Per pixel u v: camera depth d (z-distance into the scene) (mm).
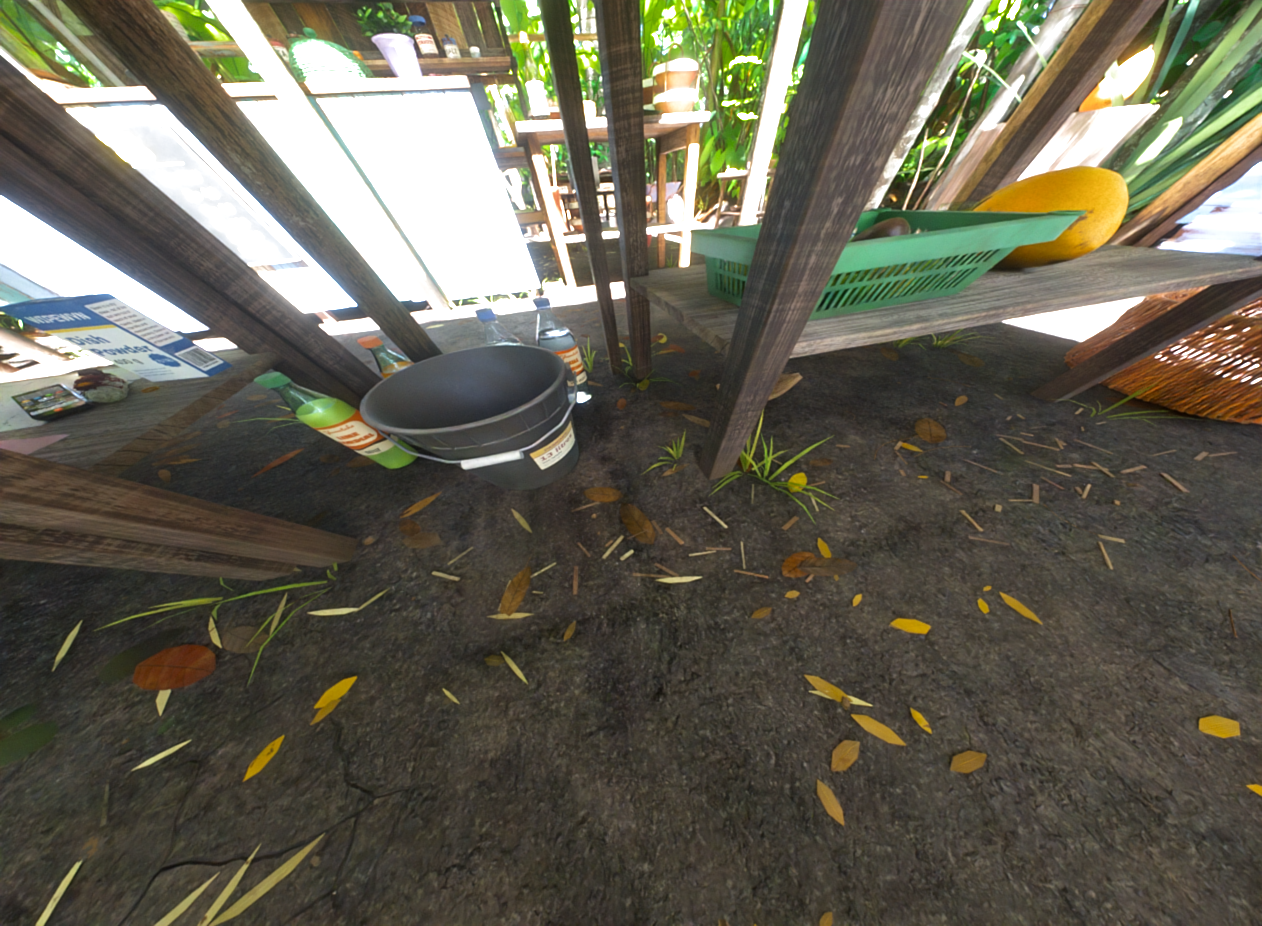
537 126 1097
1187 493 460
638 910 224
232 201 1065
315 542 425
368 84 932
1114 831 237
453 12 1862
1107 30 462
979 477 509
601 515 501
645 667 338
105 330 401
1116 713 286
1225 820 237
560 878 237
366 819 267
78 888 249
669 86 1143
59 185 360
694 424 674
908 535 438
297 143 998
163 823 273
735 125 4332
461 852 250
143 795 287
